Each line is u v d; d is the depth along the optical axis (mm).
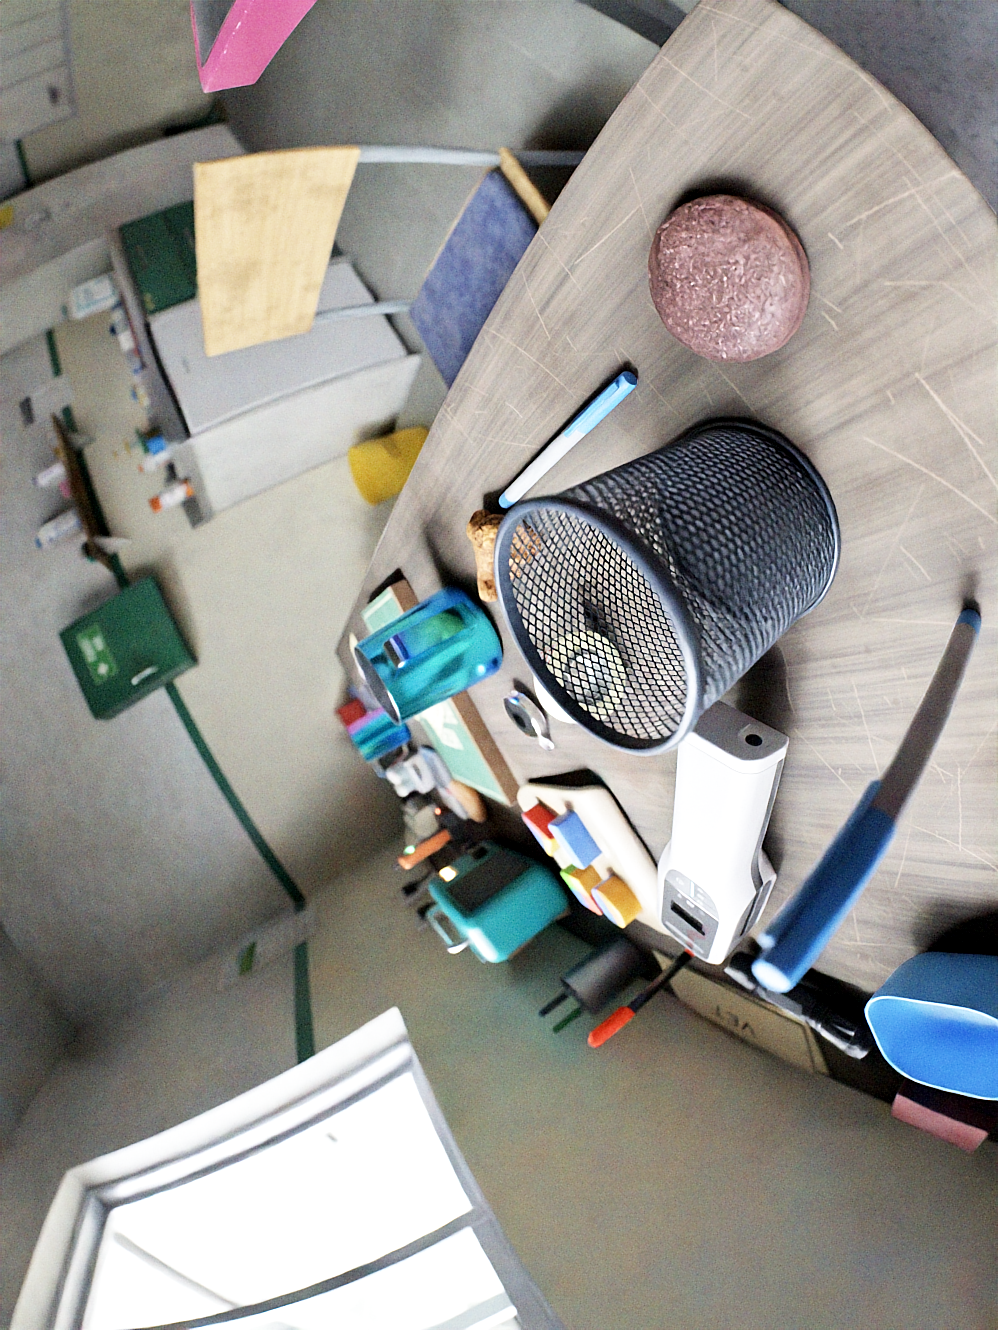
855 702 187
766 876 255
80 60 815
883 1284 99
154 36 971
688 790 223
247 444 1541
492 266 567
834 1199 205
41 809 1447
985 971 136
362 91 986
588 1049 559
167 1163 593
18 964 1228
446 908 714
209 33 93
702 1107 386
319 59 975
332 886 1777
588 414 220
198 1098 731
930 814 169
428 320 745
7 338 1418
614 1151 382
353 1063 806
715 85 89
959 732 146
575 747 442
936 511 124
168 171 1484
